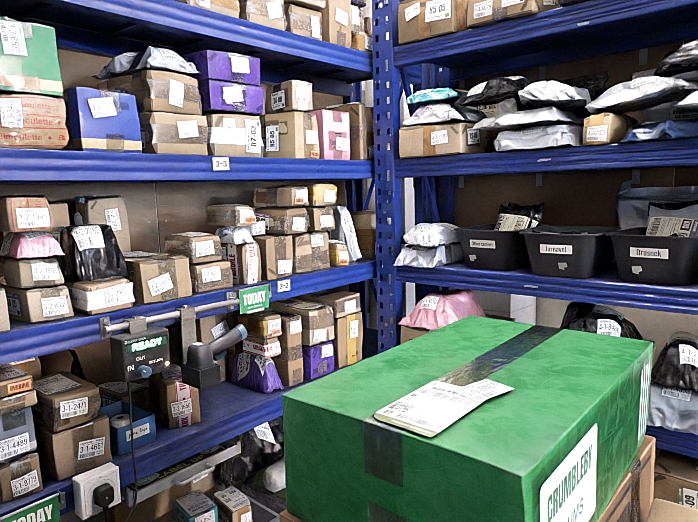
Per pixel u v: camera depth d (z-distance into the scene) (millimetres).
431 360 737
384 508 551
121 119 1247
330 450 590
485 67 1958
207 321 1732
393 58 1786
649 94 1334
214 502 1710
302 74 2141
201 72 1436
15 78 1087
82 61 1603
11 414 1130
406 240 1834
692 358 1342
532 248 1553
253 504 1811
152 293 1315
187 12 1333
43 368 1581
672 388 1388
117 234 1530
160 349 1261
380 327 1956
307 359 1788
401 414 560
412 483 525
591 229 1684
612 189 1778
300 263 1710
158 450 1355
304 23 1648
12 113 1070
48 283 1161
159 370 1263
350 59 1785
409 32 1717
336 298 1871
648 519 715
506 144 1550
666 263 1365
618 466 687
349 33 1808
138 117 1336
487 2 1527
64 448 1205
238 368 1744
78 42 1489
